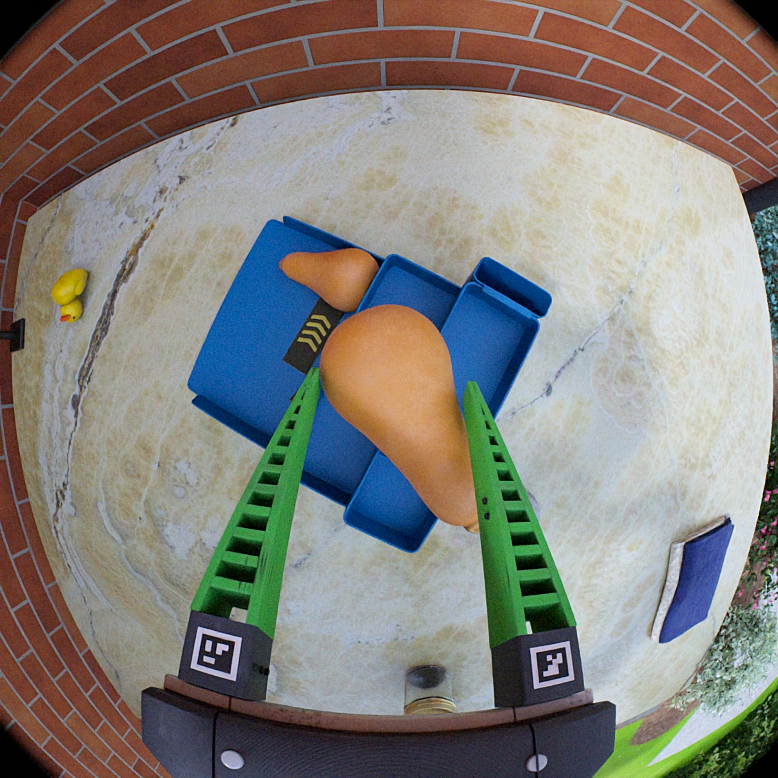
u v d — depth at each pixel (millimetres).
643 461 421
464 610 433
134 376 415
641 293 408
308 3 246
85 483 425
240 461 421
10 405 461
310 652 439
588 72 363
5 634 243
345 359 158
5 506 398
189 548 429
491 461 132
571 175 398
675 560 418
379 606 432
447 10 276
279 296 404
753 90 182
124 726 454
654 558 431
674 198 397
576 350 413
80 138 346
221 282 408
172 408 418
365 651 438
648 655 445
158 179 398
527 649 76
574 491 423
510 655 80
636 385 415
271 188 401
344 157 399
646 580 433
